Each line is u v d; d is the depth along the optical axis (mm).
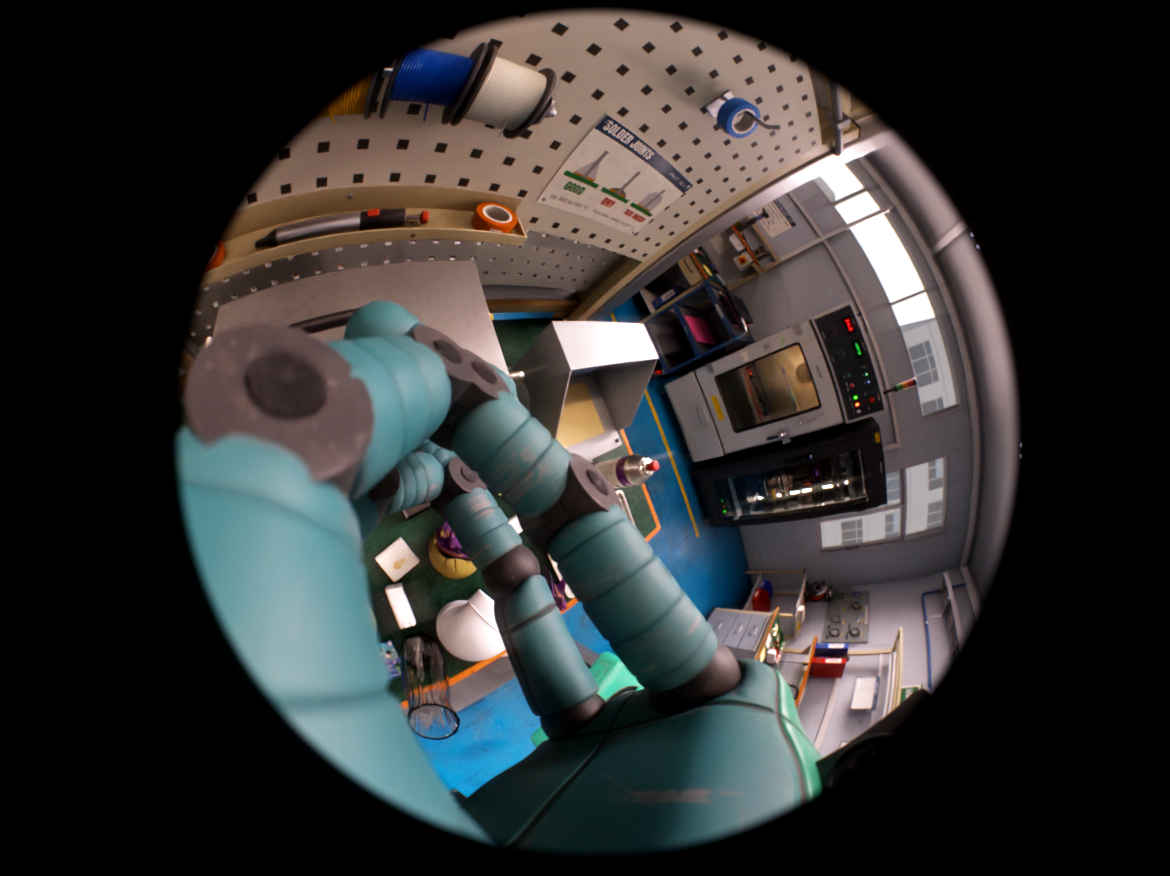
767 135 158
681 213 347
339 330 122
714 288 1753
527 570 69
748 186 280
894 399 1279
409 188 145
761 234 1652
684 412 2132
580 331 426
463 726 659
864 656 930
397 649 267
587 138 169
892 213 695
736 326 1776
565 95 108
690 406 2075
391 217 142
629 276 540
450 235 194
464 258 348
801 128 126
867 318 1292
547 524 50
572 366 394
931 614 643
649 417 2123
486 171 174
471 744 620
